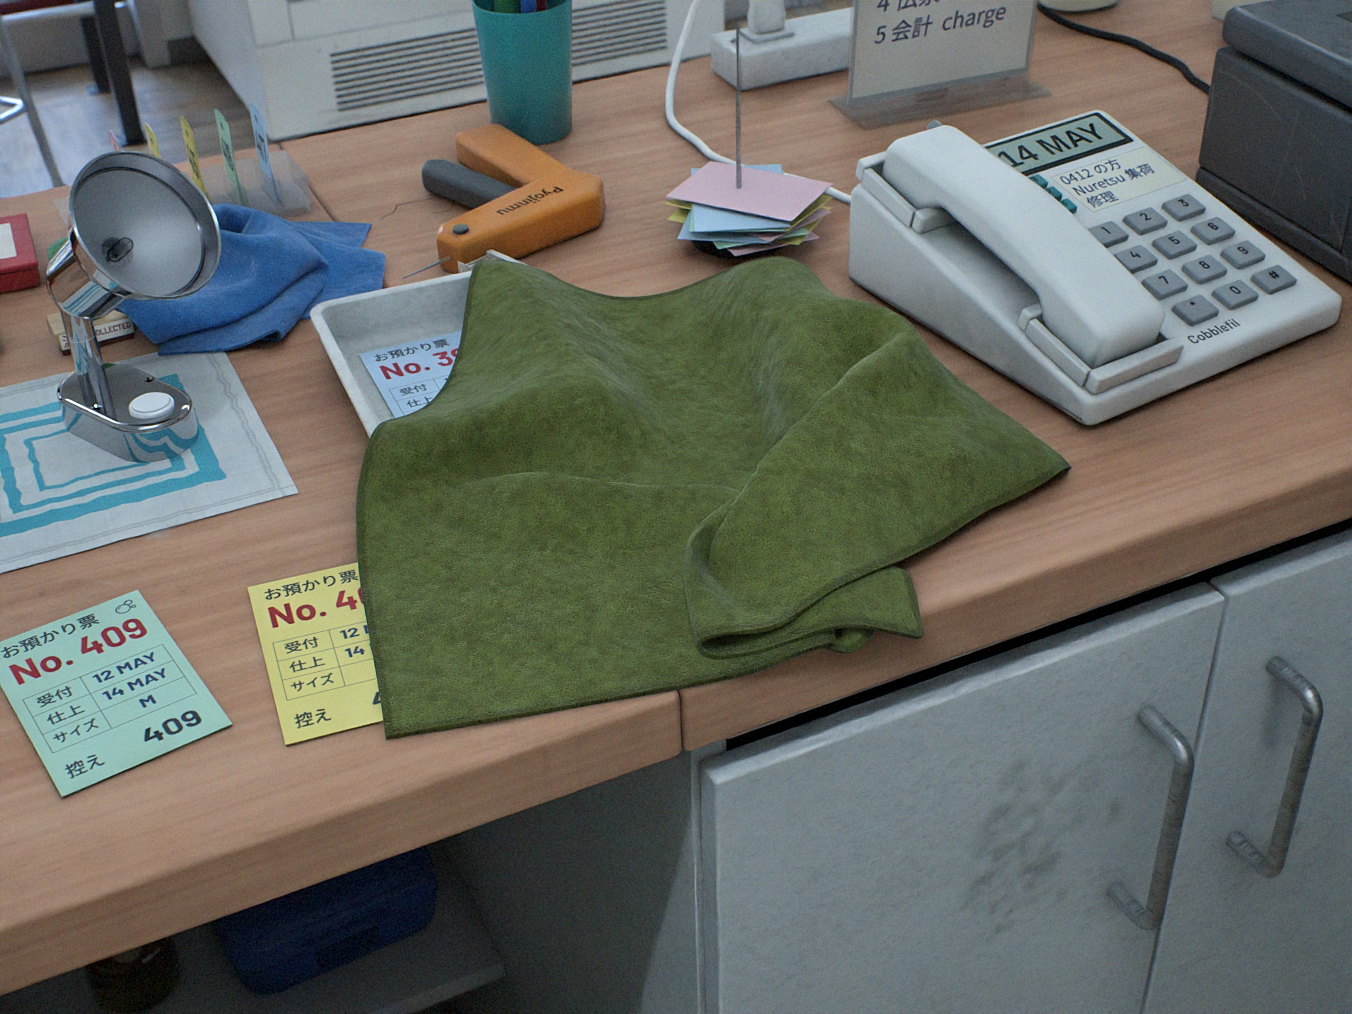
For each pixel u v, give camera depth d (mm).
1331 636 892
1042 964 935
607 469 821
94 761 667
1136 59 1267
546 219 1018
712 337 909
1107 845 901
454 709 684
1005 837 855
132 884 618
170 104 3666
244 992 1297
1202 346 868
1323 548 862
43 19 3299
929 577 753
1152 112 1183
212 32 3582
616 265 1011
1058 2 1346
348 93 3316
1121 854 912
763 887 788
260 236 972
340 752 670
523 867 1147
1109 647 810
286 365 923
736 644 710
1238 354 880
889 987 879
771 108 1207
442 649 715
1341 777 974
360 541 769
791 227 984
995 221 864
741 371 882
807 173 1113
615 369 878
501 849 1200
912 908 851
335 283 995
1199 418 855
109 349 943
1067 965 948
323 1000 1288
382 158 1152
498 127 1134
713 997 827
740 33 1246
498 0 1127
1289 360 900
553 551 768
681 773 765
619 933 952
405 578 755
